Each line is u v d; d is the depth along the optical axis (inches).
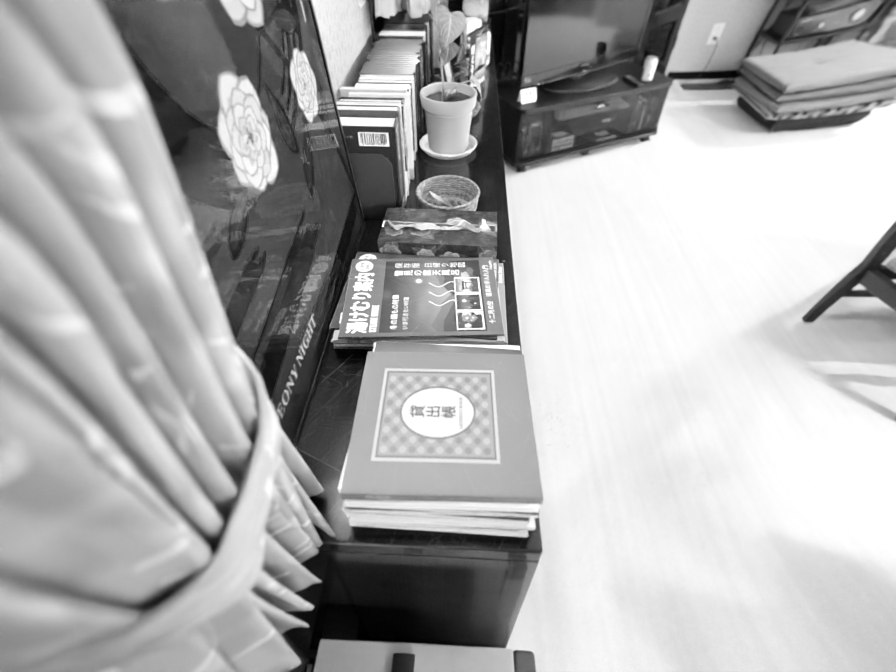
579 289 77.81
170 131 15.98
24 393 6.40
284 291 24.41
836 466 55.72
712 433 58.41
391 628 32.05
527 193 100.20
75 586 9.05
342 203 34.77
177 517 9.58
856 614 46.34
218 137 18.84
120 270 8.34
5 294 6.24
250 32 21.78
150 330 9.31
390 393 22.93
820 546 49.65
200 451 10.29
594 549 48.63
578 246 86.45
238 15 20.82
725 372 65.30
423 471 20.04
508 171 107.21
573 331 70.86
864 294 68.29
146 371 8.51
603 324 71.95
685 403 61.60
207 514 10.68
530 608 44.82
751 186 101.98
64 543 8.16
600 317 73.04
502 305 31.63
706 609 45.11
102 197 7.41
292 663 17.67
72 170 7.14
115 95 7.48
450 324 29.43
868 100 114.16
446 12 39.44
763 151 113.78
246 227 20.81
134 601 10.34
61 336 6.71
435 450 20.74
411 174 45.92
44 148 6.96
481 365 24.20
